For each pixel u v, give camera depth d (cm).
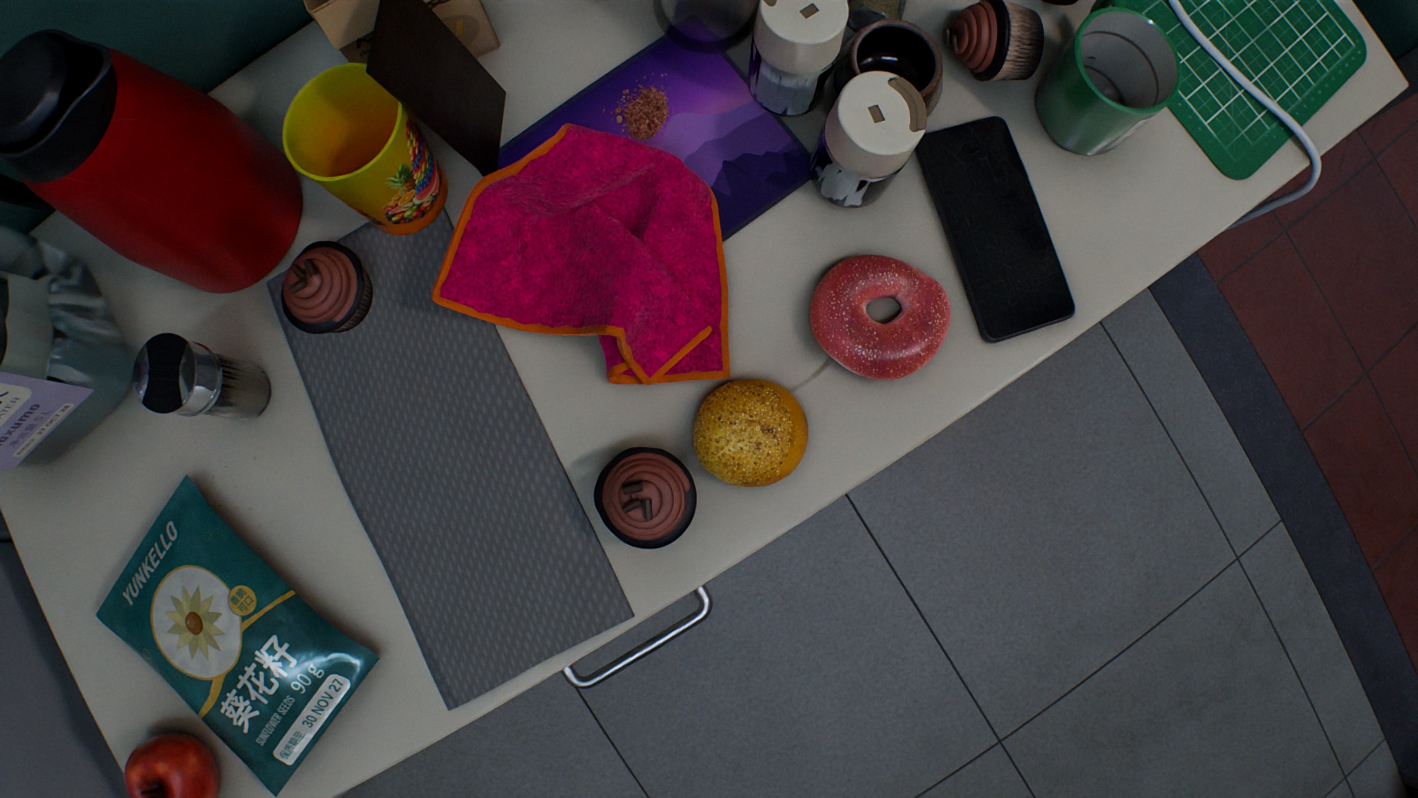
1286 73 65.4
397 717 58.9
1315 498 133.7
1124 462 134.8
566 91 65.0
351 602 60.0
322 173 56.0
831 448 61.5
